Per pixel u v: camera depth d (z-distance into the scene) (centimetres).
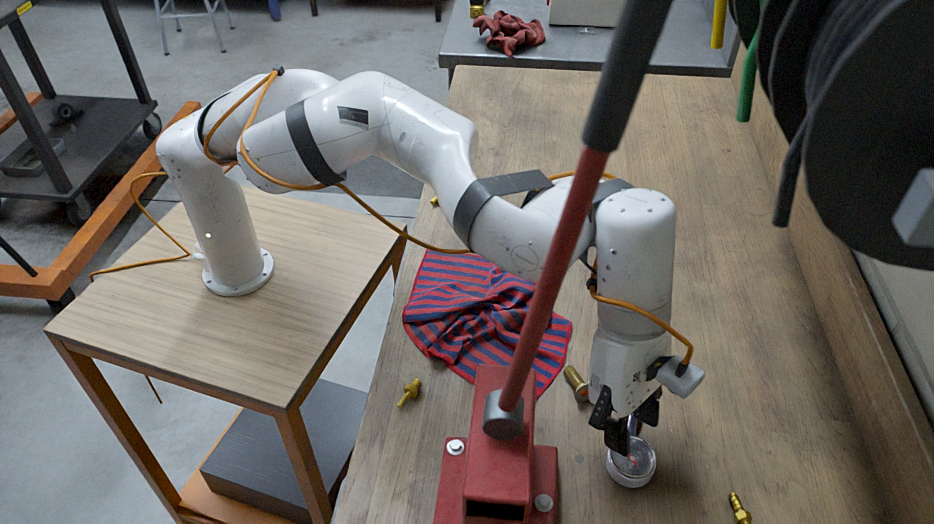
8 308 220.2
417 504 75.8
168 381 107.3
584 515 74.8
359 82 71.1
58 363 203.4
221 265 112.7
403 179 270.2
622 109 37.4
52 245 243.1
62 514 168.2
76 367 116.3
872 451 79.5
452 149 66.7
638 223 59.7
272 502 147.5
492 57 157.8
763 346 92.6
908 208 39.2
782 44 47.7
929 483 68.3
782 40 47.5
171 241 126.5
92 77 336.6
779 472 78.6
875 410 79.5
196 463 178.6
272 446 154.2
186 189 101.3
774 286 101.2
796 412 84.7
